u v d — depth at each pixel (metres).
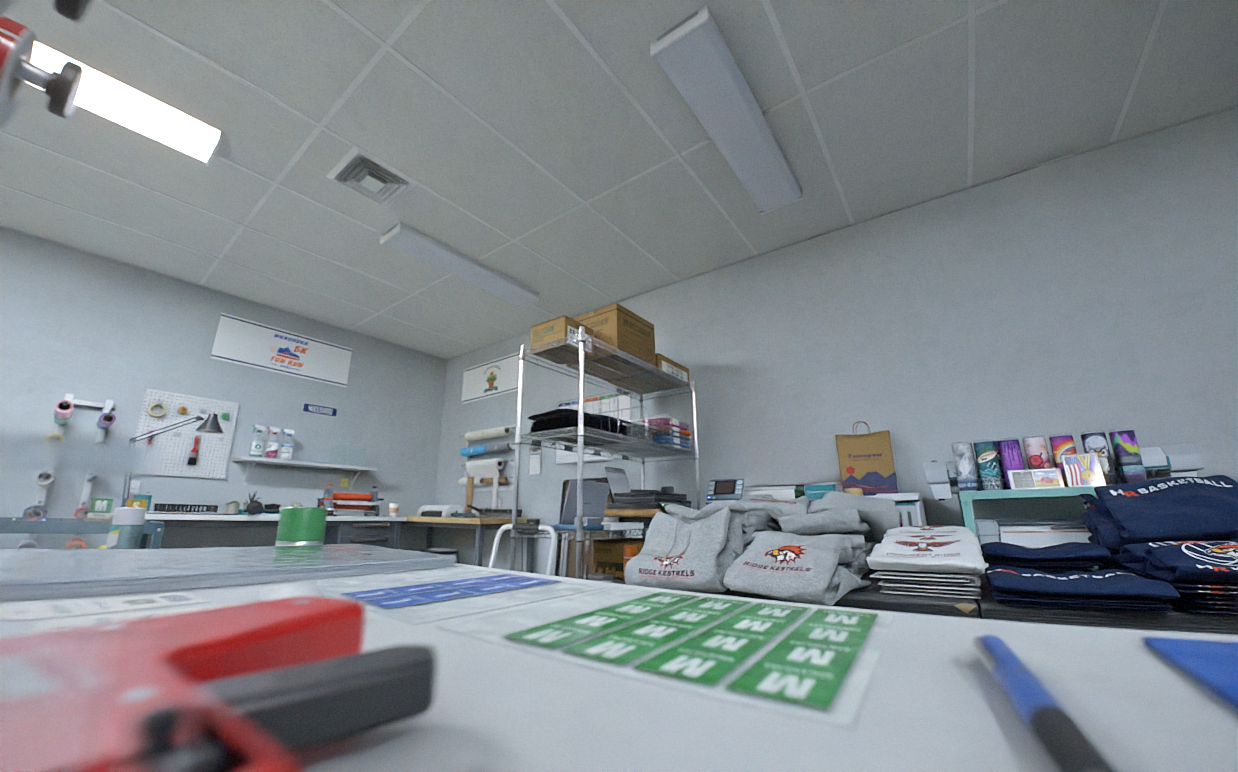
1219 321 1.704
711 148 2.190
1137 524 1.209
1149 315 1.853
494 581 0.369
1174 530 1.151
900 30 1.588
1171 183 1.871
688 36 1.584
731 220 2.744
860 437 2.370
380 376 4.635
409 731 0.117
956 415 2.248
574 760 0.104
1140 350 1.853
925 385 2.360
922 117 1.964
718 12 1.558
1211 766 0.086
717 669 0.162
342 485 4.169
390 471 4.561
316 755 0.103
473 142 2.158
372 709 0.103
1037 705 0.105
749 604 0.283
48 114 1.875
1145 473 1.477
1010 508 2.039
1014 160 2.183
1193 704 0.115
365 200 2.562
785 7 1.532
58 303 2.839
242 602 0.269
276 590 0.282
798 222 2.753
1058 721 0.095
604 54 1.723
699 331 3.298
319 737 0.094
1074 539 1.536
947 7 1.495
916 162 2.234
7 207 2.477
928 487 2.261
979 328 2.256
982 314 2.259
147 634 0.107
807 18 1.566
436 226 2.814
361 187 2.412
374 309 3.984
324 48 1.674
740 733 0.117
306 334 4.121
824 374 2.698
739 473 2.898
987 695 0.134
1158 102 1.783
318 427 4.083
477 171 2.350
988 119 1.951
